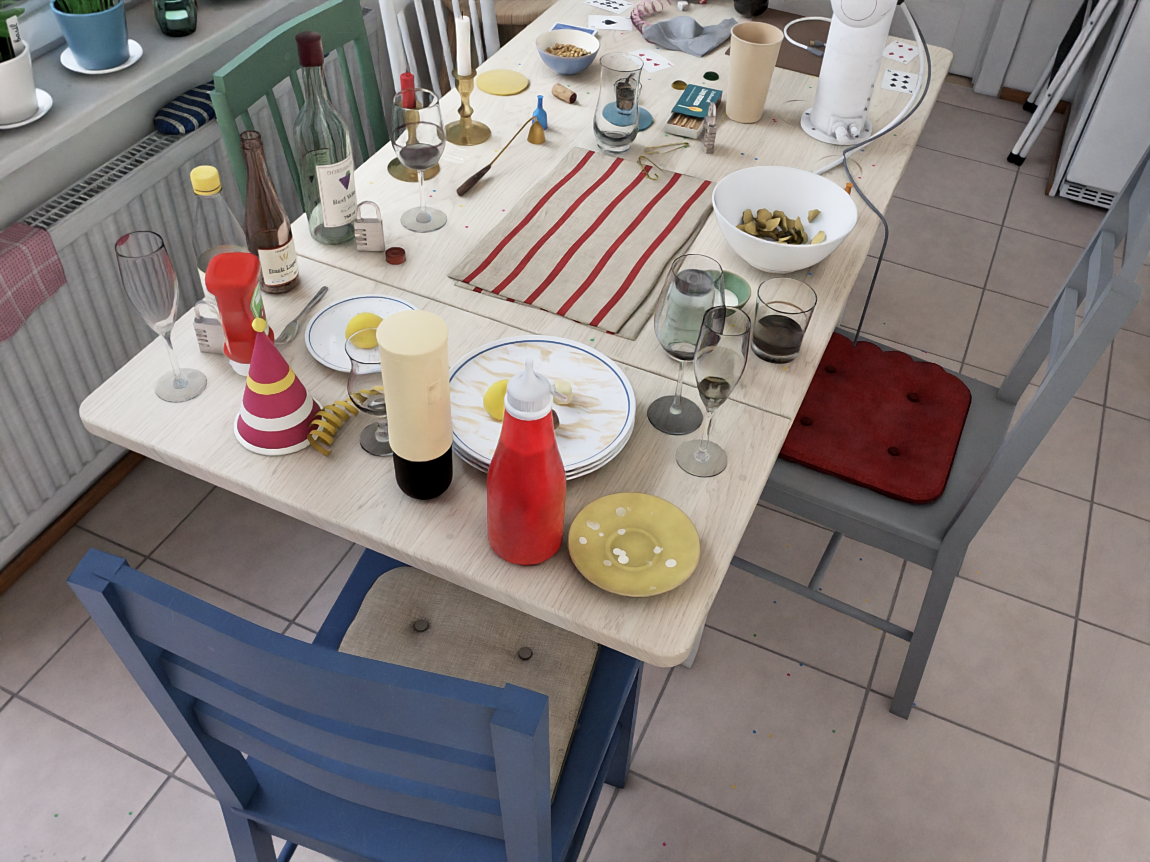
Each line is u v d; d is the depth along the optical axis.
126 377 1.319
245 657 0.830
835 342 1.848
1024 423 1.366
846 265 1.567
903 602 2.045
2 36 1.494
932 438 1.680
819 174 1.743
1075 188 3.054
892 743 1.828
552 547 1.132
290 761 1.018
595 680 1.368
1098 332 1.239
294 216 2.277
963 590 2.074
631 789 1.744
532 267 1.519
